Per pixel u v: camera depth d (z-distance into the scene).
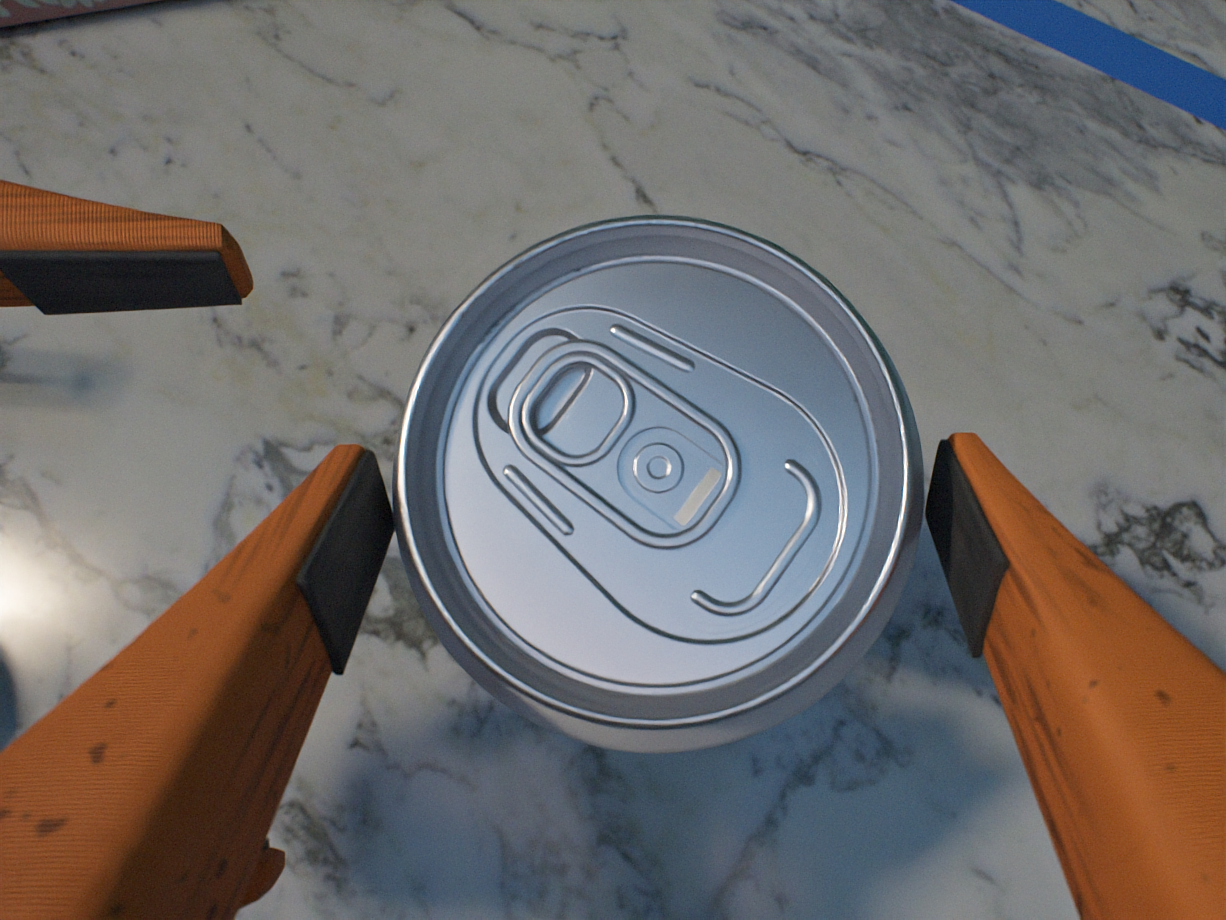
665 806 0.338
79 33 0.400
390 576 0.351
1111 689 0.068
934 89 0.421
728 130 0.409
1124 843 0.061
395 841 0.329
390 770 0.334
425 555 0.084
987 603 0.085
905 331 0.390
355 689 0.340
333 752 0.335
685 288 0.091
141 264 0.097
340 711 0.338
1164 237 0.410
